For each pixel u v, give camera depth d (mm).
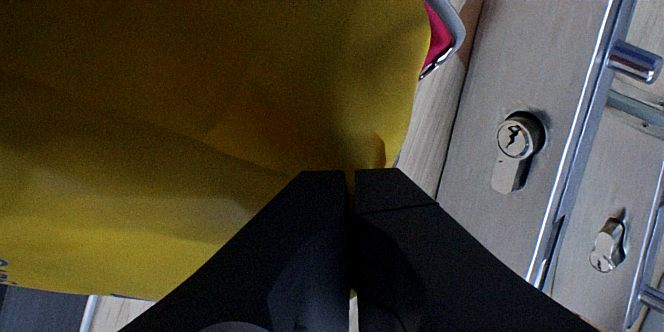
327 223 206
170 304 182
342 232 211
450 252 193
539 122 457
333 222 208
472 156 480
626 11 439
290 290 195
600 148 625
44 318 335
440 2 324
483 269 187
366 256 210
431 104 456
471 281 184
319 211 211
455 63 458
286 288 193
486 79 464
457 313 175
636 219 639
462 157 483
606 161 628
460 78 469
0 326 345
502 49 455
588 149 477
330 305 212
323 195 217
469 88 470
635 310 699
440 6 326
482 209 486
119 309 335
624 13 438
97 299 328
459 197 491
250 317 177
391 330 209
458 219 495
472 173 483
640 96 620
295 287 198
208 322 176
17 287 340
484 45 460
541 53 445
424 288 184
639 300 689
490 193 481
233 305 181
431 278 186
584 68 437
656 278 992
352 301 473
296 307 199
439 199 498
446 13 331
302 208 212
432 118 462
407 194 216
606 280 684
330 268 210
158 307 181
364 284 213
